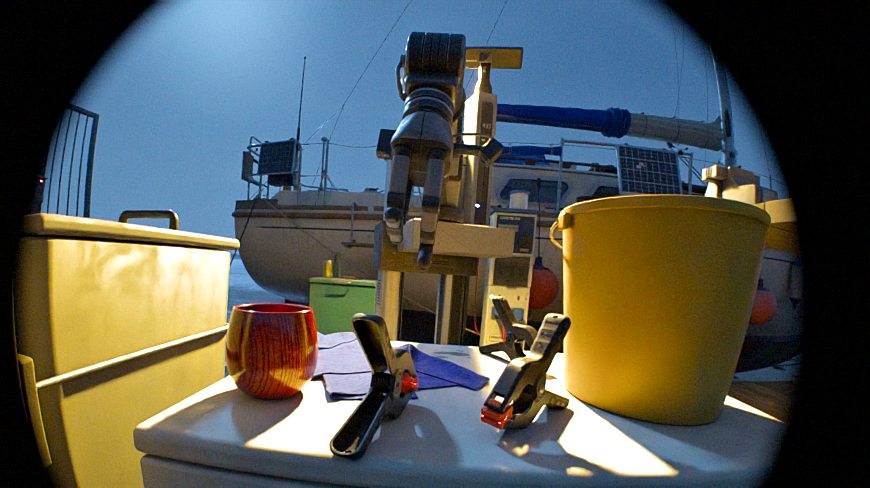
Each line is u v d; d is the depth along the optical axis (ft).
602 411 1.335
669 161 8.388
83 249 1.036
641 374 1.217
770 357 11.300
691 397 1.161
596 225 1.292
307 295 11.757
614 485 0.871
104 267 1.138
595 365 1.356
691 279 1.089
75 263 1.010
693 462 0.926
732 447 1.002
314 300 7.085
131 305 1.290
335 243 9.983
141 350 1.351
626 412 1.267
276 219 10.349
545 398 1.218
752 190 1.983
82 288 1.050
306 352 1.248
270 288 12.542
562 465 0.925
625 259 1.207
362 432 0.993
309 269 10.674
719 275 1.063
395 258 3.931
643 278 1.170
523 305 7.511
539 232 8.724
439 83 1.227
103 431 1.170
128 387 1.300
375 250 4.166
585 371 1.407
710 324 1.100
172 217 1.934
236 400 1.224
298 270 10.851
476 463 0.923
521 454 0.981
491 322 7.589
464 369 1.701
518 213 7.320
